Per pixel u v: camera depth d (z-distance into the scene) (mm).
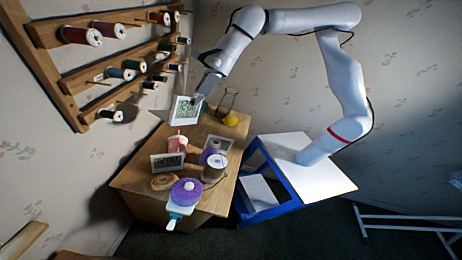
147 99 638
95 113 363
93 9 301
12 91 241
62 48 280
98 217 668
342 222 1496
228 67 471
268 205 1140
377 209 1676
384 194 1517
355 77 548
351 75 548
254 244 1226
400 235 1523
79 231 577
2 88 229
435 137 959
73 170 425
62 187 414
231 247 1182
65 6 259
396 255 1385
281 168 755
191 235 1184
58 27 230
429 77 734
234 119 906
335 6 492
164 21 385
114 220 851
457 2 552
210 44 811
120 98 423
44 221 405
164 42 509
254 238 1255
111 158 573
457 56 660
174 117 462
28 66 247
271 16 458
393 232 1530
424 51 668
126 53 390
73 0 265
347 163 1289
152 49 465
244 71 883
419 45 657
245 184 1219
